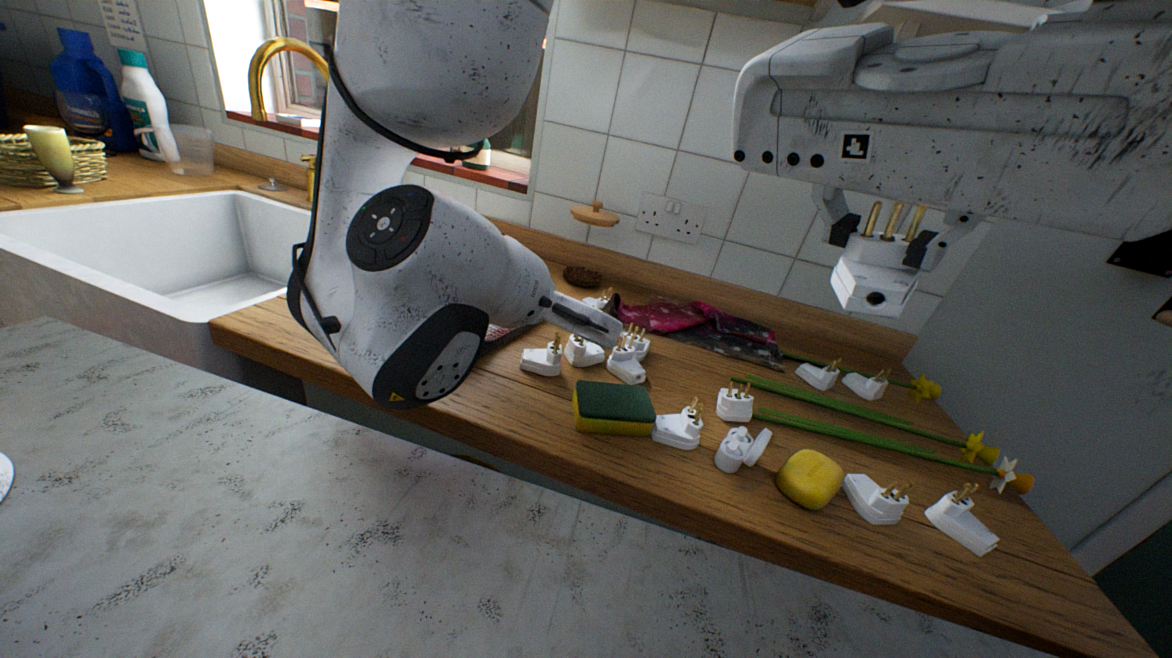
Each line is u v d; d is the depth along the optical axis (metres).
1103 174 0.148
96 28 1.104
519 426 0.451
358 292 0.277
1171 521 0.831
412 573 0.268
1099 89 0.138
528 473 0.501
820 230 0.789
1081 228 0.161
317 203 0.310
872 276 0.237
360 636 0.232
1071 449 0.825
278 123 1.062
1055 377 0.780
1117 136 0.141
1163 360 0.716
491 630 0.248
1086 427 0.800
